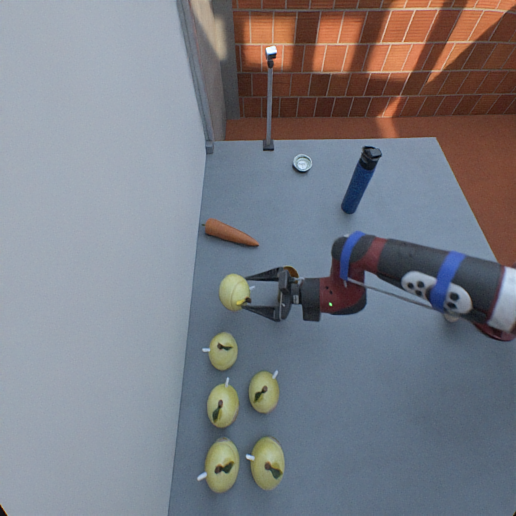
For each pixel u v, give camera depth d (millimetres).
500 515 649
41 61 292
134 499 481
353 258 535
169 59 724
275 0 1917
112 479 411
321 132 2585
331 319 875
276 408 753
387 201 1110
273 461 621
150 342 558
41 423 281
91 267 366
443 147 2503
